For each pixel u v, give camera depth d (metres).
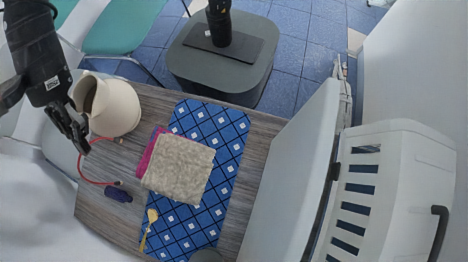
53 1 0.393
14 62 0.098
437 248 0.129
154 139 0.418
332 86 0.125
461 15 0.217
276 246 0.132
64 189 0.529
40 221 0.274
